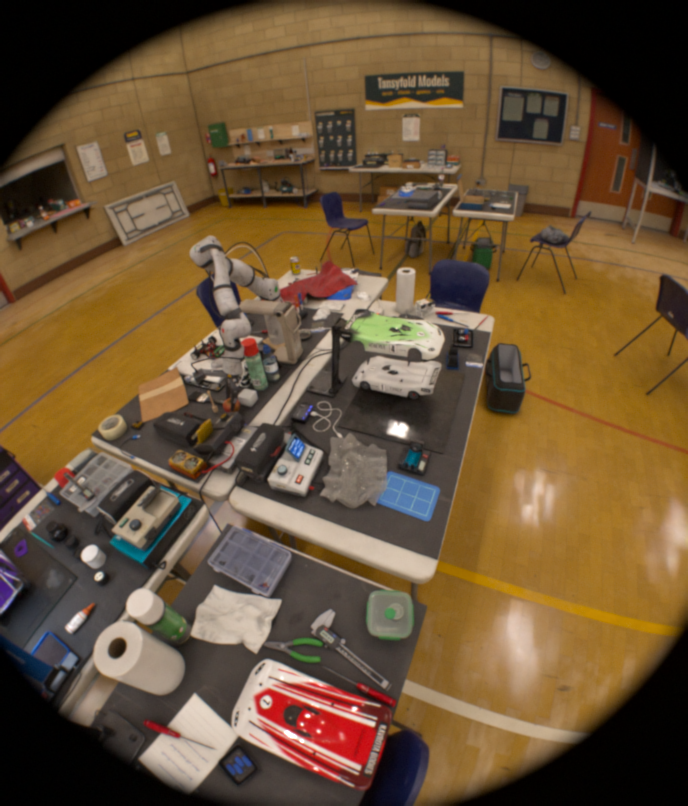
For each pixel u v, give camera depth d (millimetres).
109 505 1105
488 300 3575
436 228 5402
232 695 767
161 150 6572
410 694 1306
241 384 1624
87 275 5315
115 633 676
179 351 3311
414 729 1213
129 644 661
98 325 3911
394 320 1281
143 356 3306
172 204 7088
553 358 2800
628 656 1272
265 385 1589
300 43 5420
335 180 6912
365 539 1046
